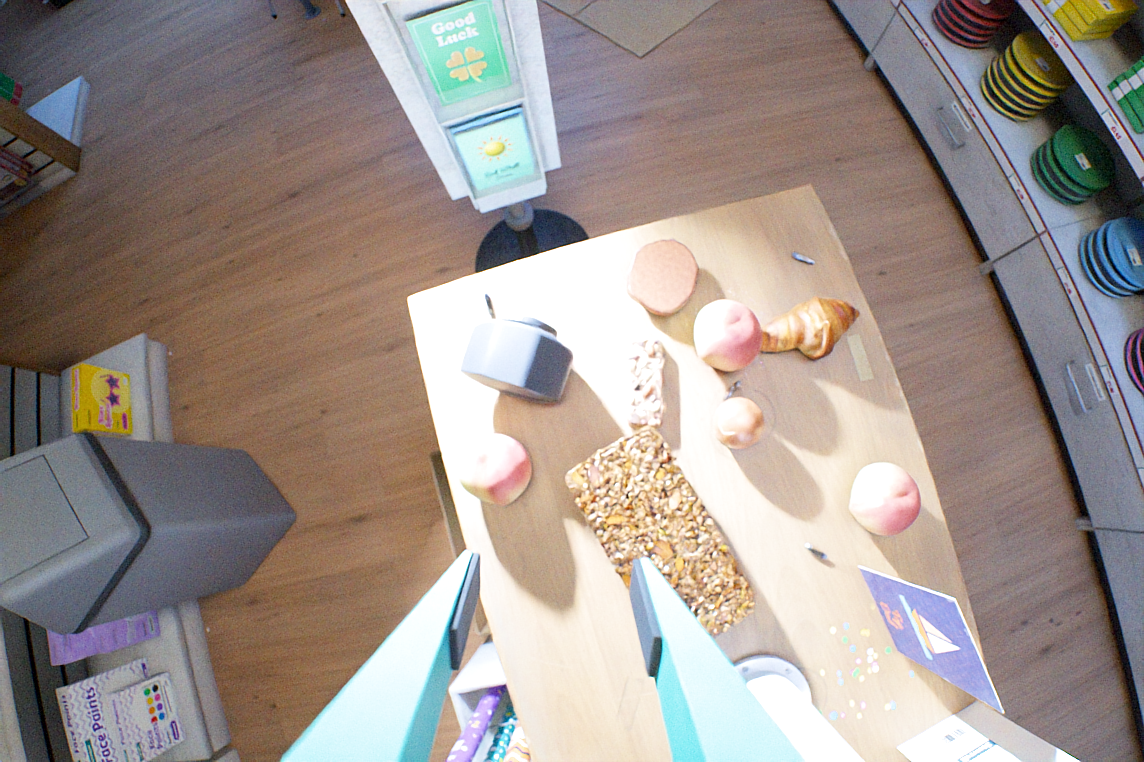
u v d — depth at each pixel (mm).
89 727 1023
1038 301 1258
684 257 575
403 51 566
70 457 861
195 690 1289
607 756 501
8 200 1829
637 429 571
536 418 581
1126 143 890
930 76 1366
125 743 1060
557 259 617
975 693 361
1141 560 1060
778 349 558
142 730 1113
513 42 607
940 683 486
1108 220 1141
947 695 482
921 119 1483
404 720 65
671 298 568
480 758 915
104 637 1123
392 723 64
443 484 1324
